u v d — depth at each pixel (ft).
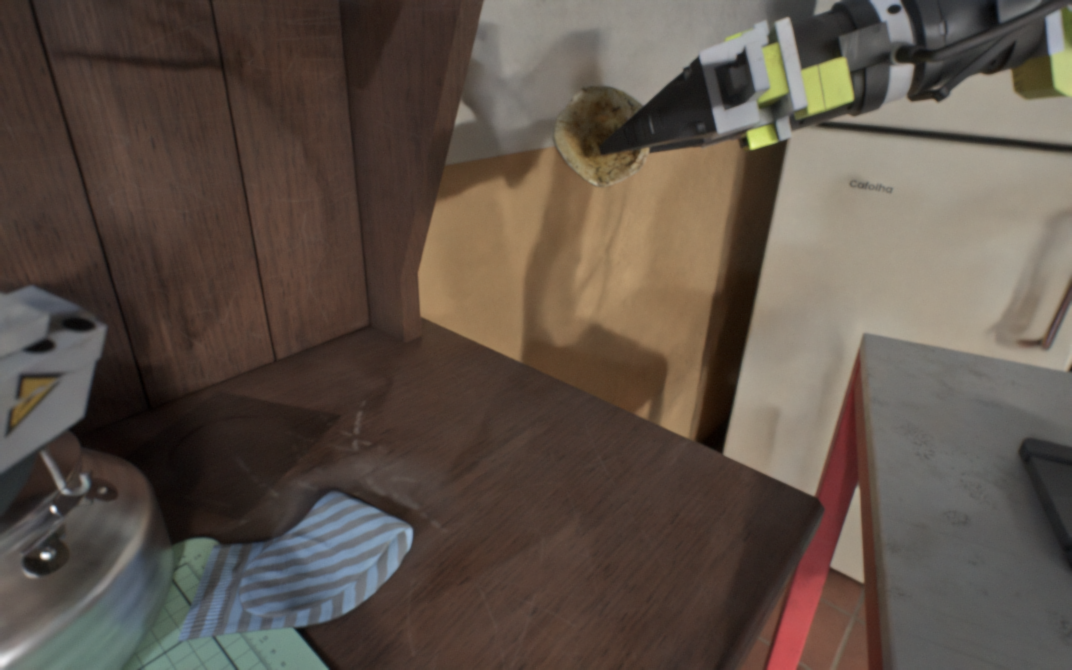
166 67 1.406
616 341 3.855
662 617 1.070
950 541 1.098
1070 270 3.197
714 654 1.008
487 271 2.672
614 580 1.141
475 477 1.399
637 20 2.985
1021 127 3.150
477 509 1.304
